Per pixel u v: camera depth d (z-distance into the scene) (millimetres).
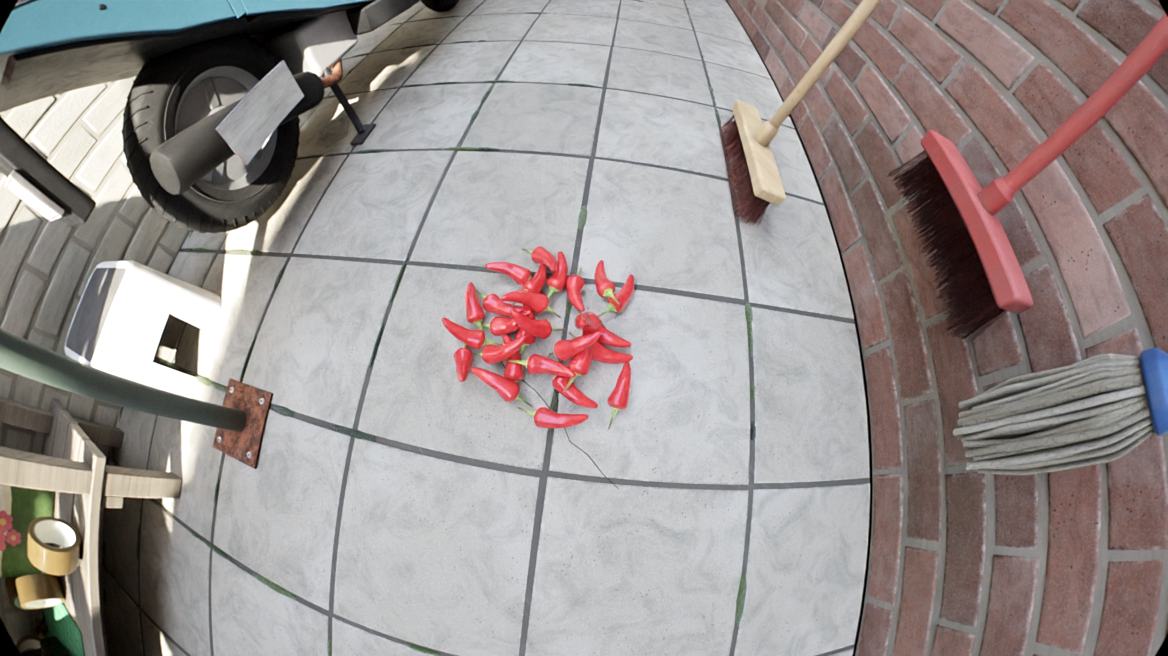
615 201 621
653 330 525
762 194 529
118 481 218
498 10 1023
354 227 578
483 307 506
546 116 716
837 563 389
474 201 609
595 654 343
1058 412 118
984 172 259
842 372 514
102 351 233
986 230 222
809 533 411
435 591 365
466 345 501
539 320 475
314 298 518
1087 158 106
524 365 495
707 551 404
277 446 416
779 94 887
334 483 408
